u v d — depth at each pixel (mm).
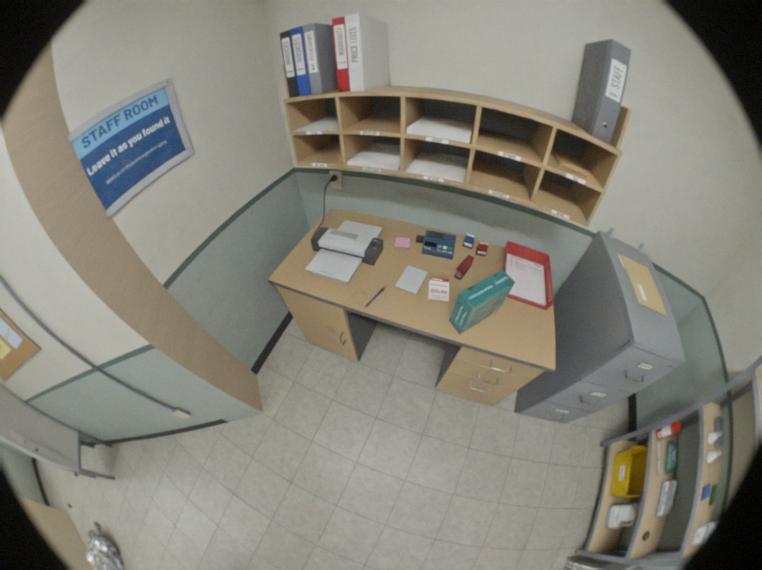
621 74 242
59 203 230
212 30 443
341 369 1598
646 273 668
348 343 1385
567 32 327
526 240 1128
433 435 1297
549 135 528
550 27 349
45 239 197
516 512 910
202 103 637
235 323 1278
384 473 1169
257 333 1495
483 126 803
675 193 466
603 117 386
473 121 805
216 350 1116
